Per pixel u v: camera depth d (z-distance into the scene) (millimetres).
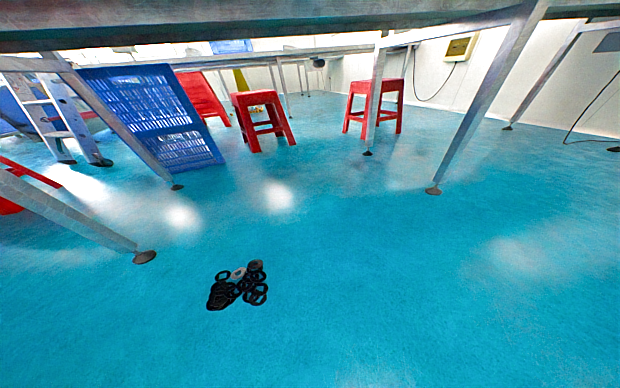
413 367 387
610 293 473
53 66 597
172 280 598
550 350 393
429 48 2133
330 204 865
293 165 1247
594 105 1270
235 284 563
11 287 622
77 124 1319
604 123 1259
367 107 1386
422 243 644
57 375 421
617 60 1139
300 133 1854
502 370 374
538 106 1512
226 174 1211
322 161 1265
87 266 672
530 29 440
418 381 370
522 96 1576
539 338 410
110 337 476
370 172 1088
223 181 1134
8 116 1801
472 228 682
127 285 596
